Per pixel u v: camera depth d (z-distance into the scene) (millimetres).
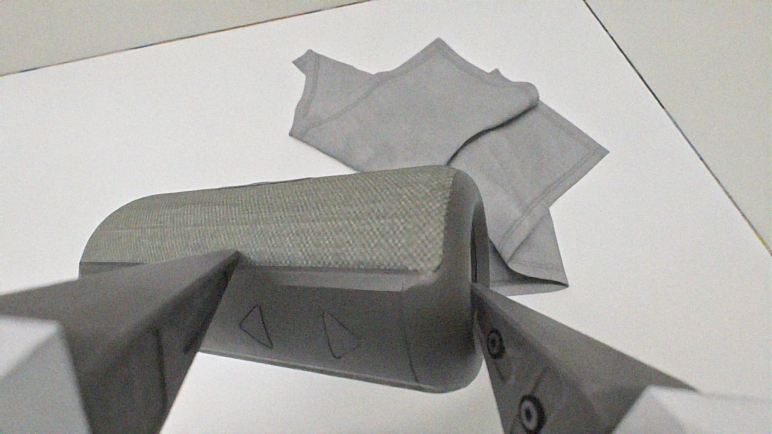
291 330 94
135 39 279
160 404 62
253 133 250
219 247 105
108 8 254
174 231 118
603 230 217
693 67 225
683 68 232
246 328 101
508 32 285
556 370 64
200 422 180
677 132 244
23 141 251
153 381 58
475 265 130
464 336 81
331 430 178
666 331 193
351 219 90
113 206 229
